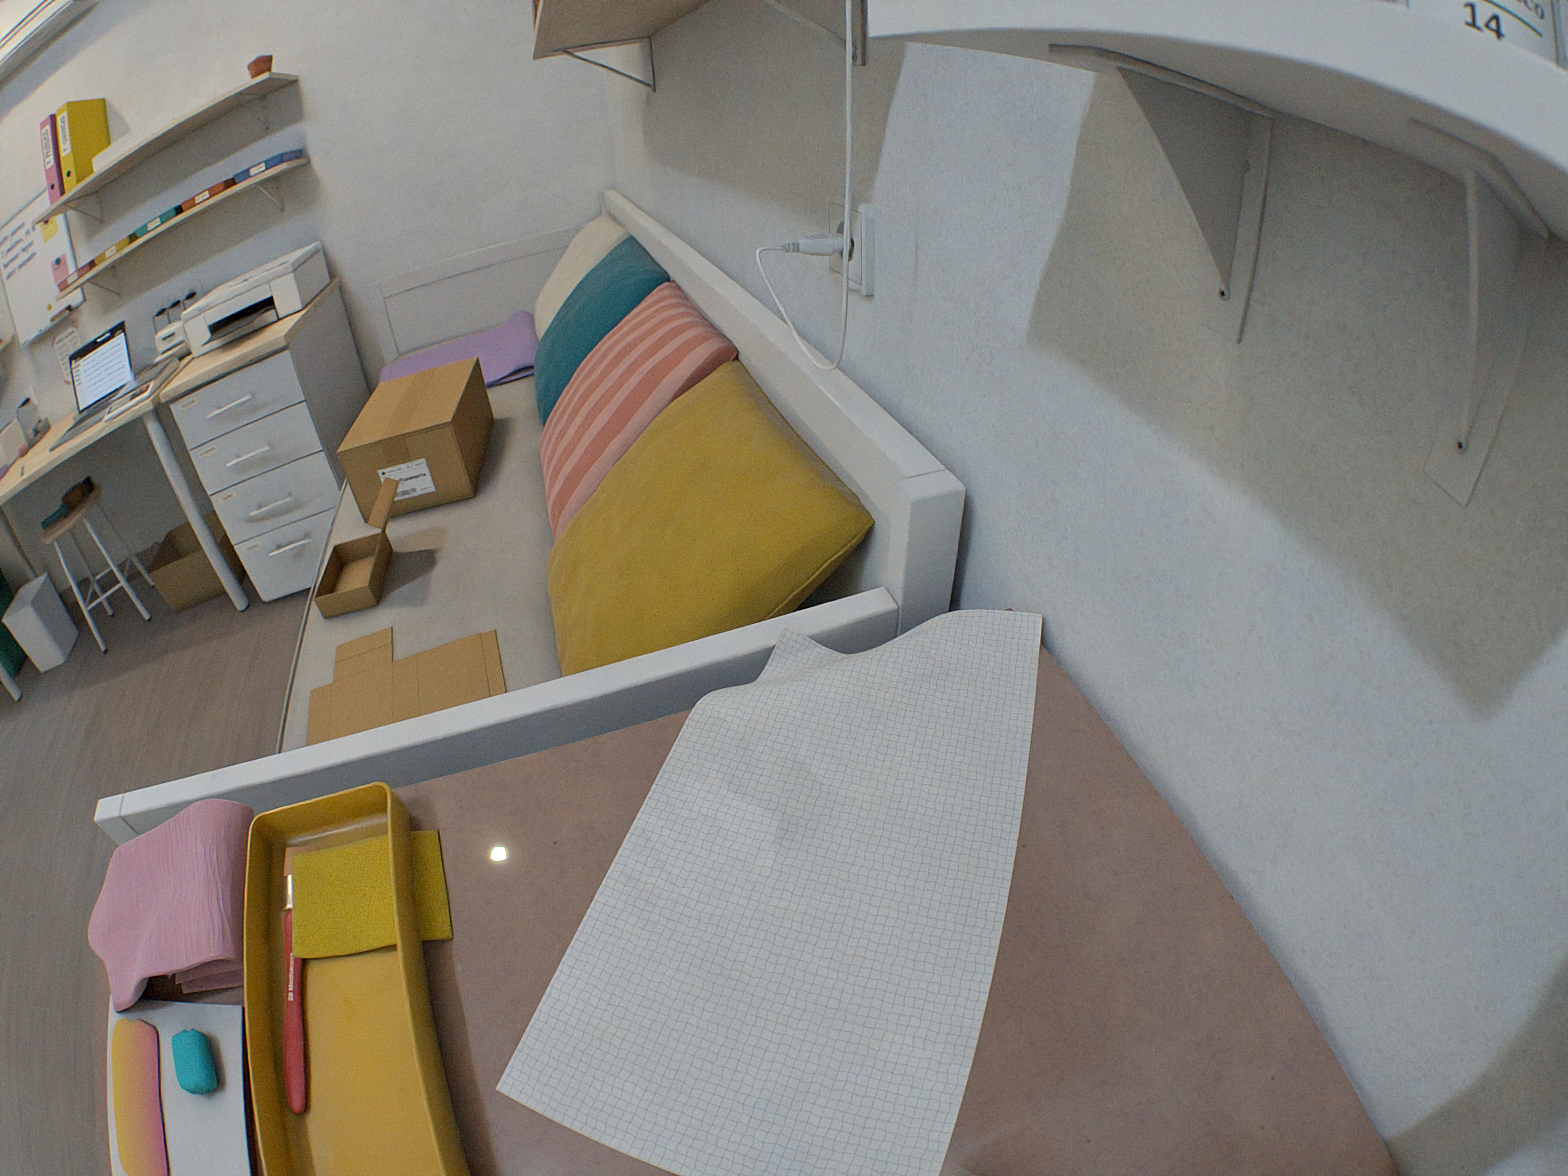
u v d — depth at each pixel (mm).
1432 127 62
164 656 1518
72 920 806
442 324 1941
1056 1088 238
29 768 1114
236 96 1035
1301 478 231
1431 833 175
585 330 1289
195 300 1493
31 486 1425
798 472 667
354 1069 237
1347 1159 154
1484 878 142
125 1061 183
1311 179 170
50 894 832
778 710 422
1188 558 315
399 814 343
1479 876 145
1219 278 230
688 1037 273
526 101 1618
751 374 872
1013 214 362
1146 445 325
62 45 558
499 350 1705
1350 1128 167
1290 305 208
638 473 800
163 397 1160
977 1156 218
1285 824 269
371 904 310
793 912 323
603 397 1002
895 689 430
